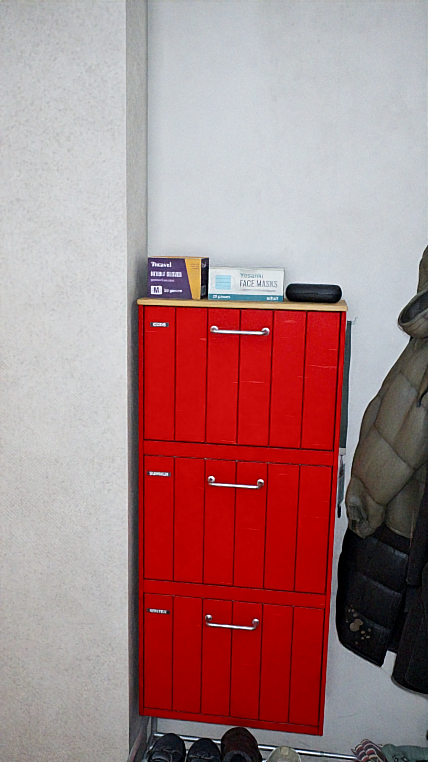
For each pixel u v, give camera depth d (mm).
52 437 1875
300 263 1914
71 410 1853
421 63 1778
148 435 1878
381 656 1877
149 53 1866
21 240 1785
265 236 1913
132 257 1811
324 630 1913
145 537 1935
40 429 1875
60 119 1714
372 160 1838
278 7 1800
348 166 1849
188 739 2166
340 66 1806
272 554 1892
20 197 1764
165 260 1830
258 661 1958
